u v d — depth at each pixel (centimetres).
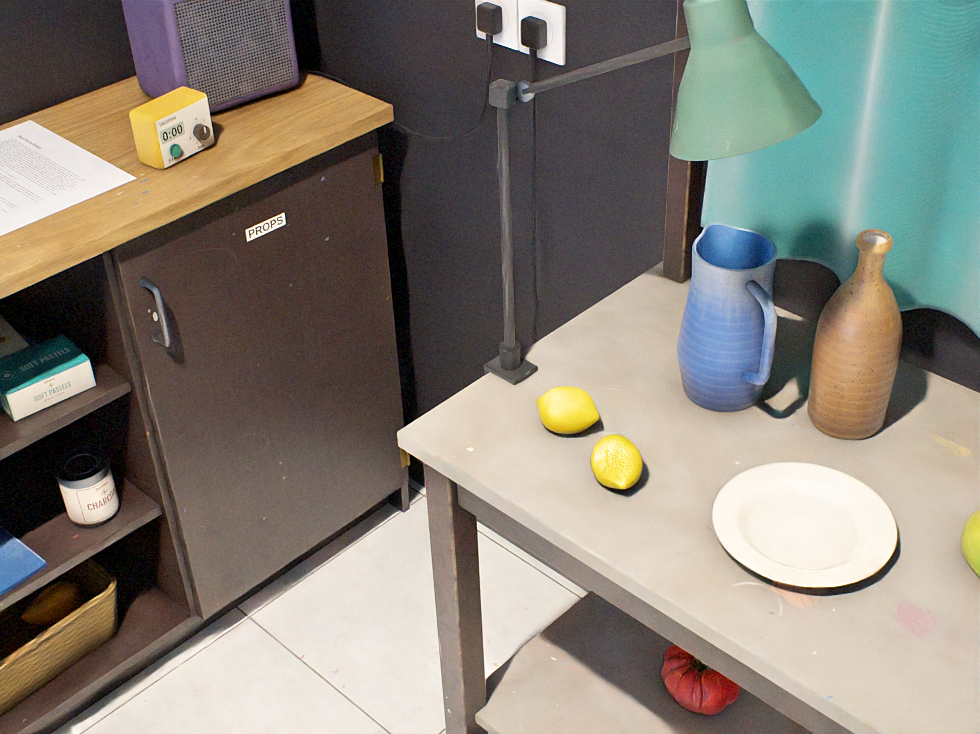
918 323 158.7
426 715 215.2
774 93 114.0
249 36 197.3
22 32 199.2
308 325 211.6
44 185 184.5
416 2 197.7
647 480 143.8
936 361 159.4
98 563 233.2
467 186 209.3
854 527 135.8
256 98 203.9
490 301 219.0
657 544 135.5
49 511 207.5
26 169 188.7
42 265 167.9
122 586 228.3
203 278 191.3
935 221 144.5
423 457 150.6
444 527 158.7
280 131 196.3
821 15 142.5
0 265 167.0
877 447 146.9
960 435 148.1
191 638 230.9
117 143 194.8
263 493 219.9
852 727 117.8
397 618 233.0
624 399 155.8
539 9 178.8
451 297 226.6
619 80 175.4
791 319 168.3
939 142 138.4
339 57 218.0
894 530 133.5
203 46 193.2
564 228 197.1
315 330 213.3
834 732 125.1
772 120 113.8
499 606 234.5
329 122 198.2
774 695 129.1
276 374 210.7
